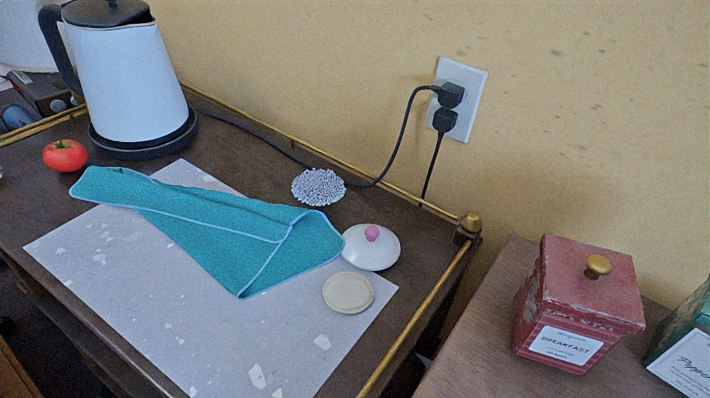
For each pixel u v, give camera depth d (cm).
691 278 54.1
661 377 42.9
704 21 39.9
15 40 74.0
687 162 47.1
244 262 57.3
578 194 56.6
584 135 51.9
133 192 64.0
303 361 48.1
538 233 63.8
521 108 54.6
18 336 128.0
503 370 42.9
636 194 52.2
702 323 37.1
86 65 62.2
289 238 61.1
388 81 64.2
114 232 59.6
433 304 55.1
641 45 43.6
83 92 67.3
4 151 70.6
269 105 83.5
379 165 75.2
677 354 40.5
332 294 54.1
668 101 44.9
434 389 41.0
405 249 61.6
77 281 53.5
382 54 62.1
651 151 48.6
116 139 69.6
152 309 51.4
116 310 50.9
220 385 45.5
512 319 46.5
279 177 71.0
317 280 56.4
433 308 54.7
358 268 58.3
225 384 45.6
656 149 48.1
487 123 58.6
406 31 57.9
